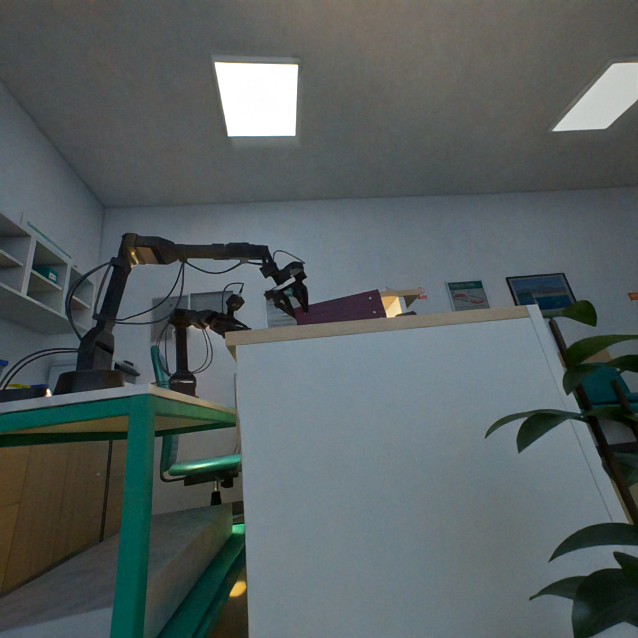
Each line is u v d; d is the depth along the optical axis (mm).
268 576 515
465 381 658
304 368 634
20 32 1957
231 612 1105
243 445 576
